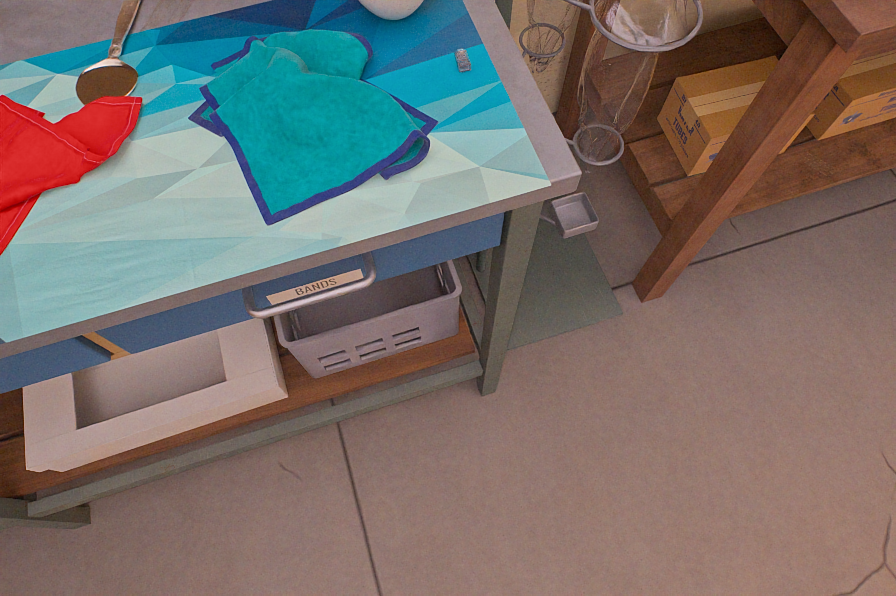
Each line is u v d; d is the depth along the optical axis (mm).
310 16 582
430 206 487
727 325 1347
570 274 1398
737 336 1335
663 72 1317
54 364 576
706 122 1107
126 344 585
